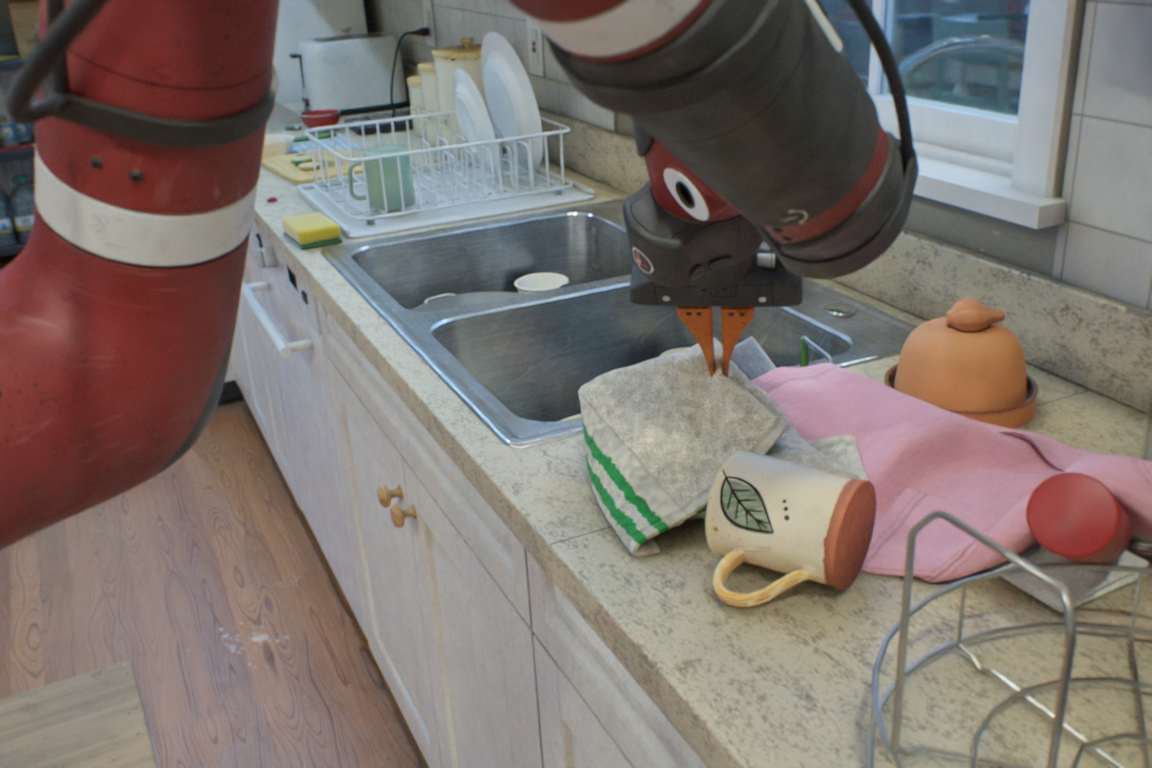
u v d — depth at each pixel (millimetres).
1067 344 1182
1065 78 1120
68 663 2347
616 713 971
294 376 2295
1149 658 768
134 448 598
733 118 466
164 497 3005
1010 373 1088
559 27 409
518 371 1535
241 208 569
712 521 866
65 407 558
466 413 1197
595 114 2126
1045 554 872
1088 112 1111
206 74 501
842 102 511
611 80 436
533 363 1541
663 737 887
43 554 2763
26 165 5367
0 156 4948
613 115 2058
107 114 495
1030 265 1232
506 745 1352
